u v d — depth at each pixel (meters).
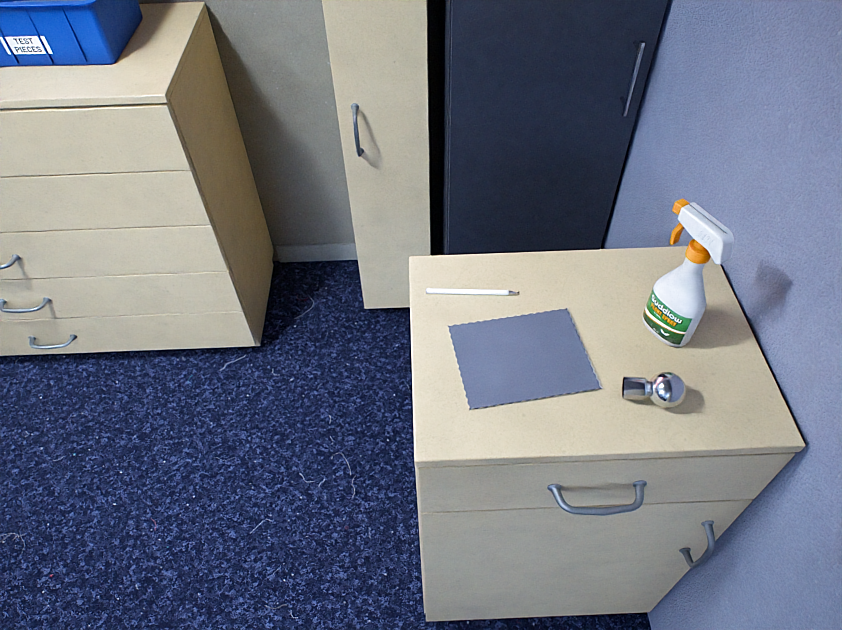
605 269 1.084
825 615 0.852
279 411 1.940
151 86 1.364
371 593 1.592
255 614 1.565
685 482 0.941
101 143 1.428
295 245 2.298
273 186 2.097
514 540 1.100
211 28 1.678
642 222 1.481
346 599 1.584
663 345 0.977
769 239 0.953
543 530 1.069
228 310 1.884
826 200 0.817
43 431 1.911
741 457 0.884
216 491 1.776
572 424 0.891
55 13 1.330
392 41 1.422
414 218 1.828
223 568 1.639
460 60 1.337
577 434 0.881
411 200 1.776
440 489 0.931
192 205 1.574
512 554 1.154
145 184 1.520
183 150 1.450
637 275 1.074
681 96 1.242
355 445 1.860
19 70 1.419
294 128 1.931
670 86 1.292
